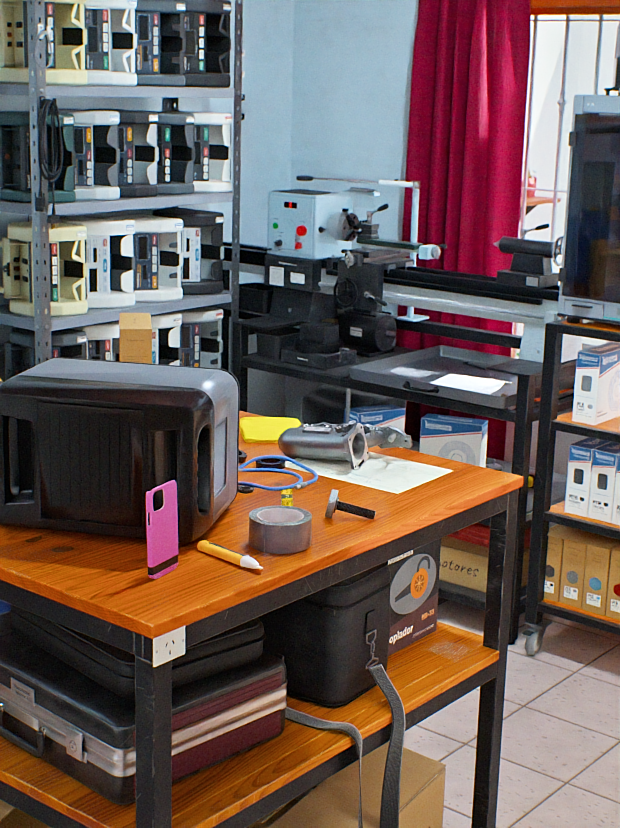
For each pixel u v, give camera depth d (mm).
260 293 4856
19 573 2146
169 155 4453
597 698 3844
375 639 2584
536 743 3573
